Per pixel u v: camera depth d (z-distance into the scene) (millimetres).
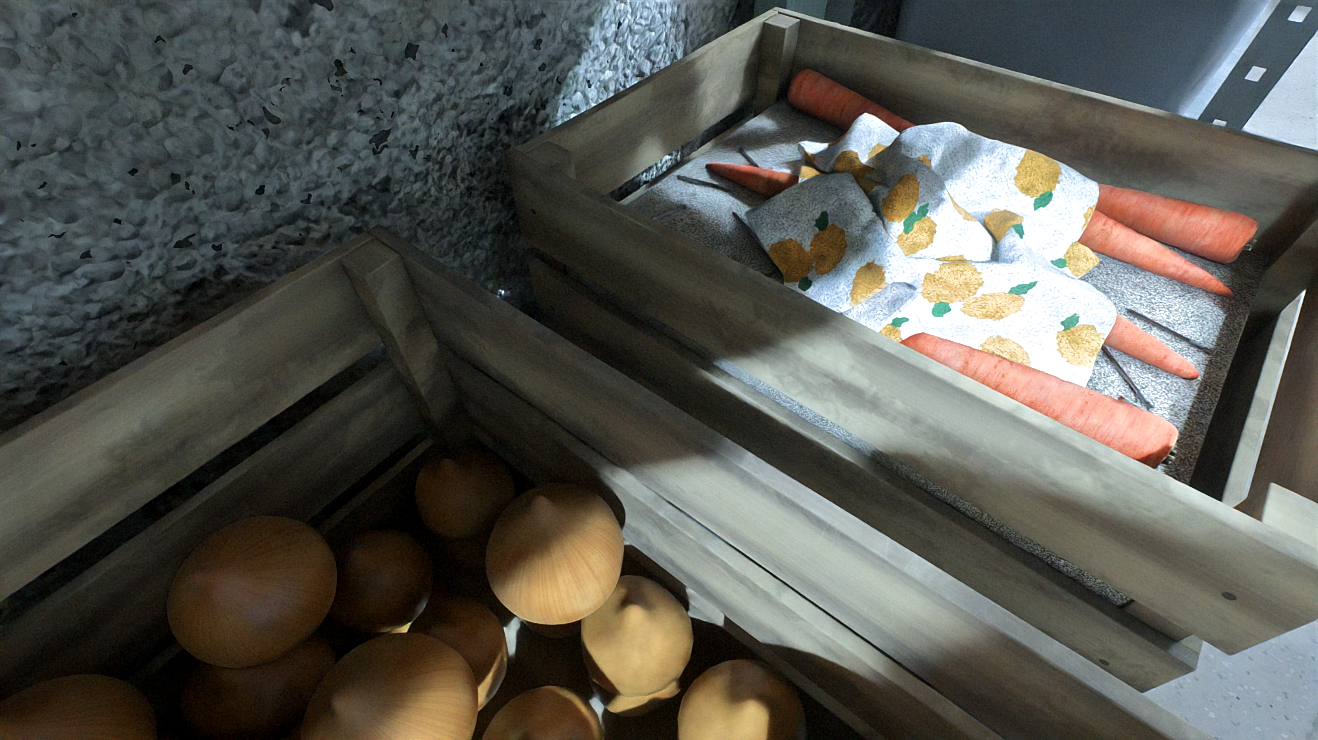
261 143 379
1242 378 427
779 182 474
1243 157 419
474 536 428
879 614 256
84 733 262
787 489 247
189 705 338
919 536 364
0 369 336
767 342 350
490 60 472
